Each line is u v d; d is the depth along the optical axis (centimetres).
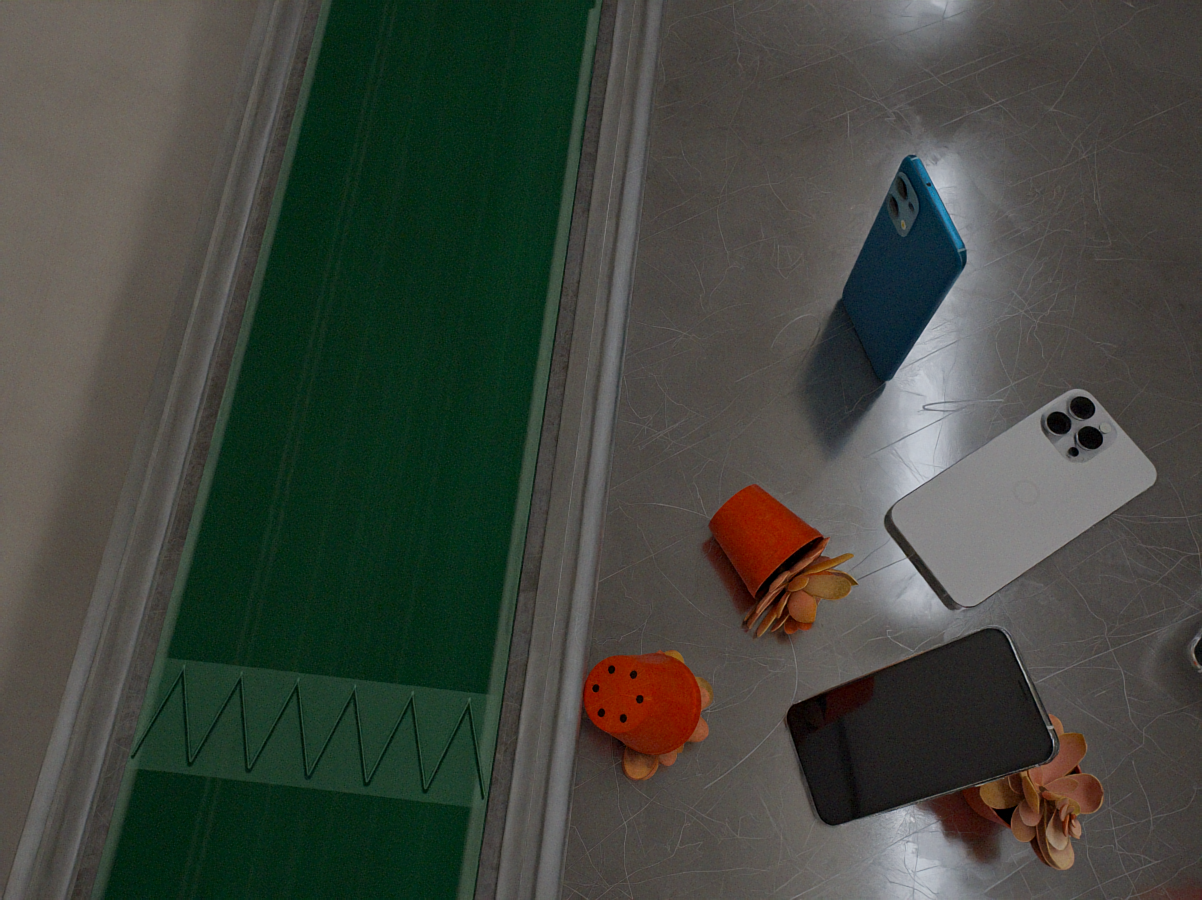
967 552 65.5
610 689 55.7
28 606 146.8
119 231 167.1
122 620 55.7
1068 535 65.9
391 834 52.4
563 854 52.1
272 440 59.4
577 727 54.1
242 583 56.6
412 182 65.2
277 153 66.2
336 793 53.0
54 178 170.2
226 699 54.5
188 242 166.6
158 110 174.9
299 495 58.3
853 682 59.6
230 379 60.6
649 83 67.7
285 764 53.5
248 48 68.3
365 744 53.8
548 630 55.7
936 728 56.1
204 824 52.5
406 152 66.0
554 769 53.3
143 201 169.0
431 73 68.0
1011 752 53.3
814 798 60.4
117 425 156.0
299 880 51.7
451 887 51.6
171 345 61.1
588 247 63.6
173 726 54.1
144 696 54.6
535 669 55.0
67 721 53.9
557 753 53.6
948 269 56.7
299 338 61.6
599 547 57.4
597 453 59.1
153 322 161.8
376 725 54.2
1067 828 53.9
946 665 56.1
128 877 51.7
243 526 57.7
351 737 53.9
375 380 60.7
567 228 64.2
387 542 57.4
